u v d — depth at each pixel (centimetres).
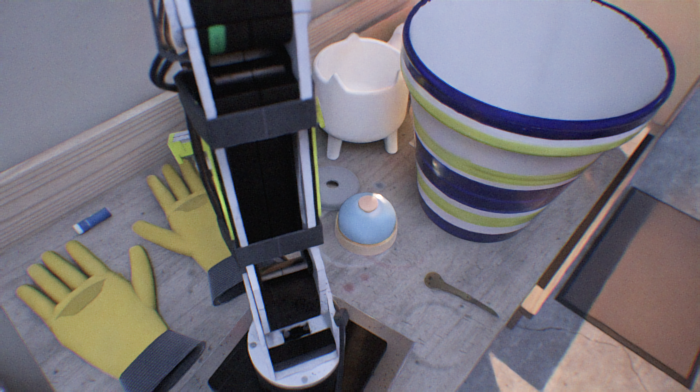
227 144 24.8
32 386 79.8
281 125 25.2
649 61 48.0
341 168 69.4
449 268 59.6
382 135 67.4
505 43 60.5
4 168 55.9
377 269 59.3
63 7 51.1
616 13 52.0
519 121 39.5
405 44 46.8
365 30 92.6
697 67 176.4
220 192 29.1
